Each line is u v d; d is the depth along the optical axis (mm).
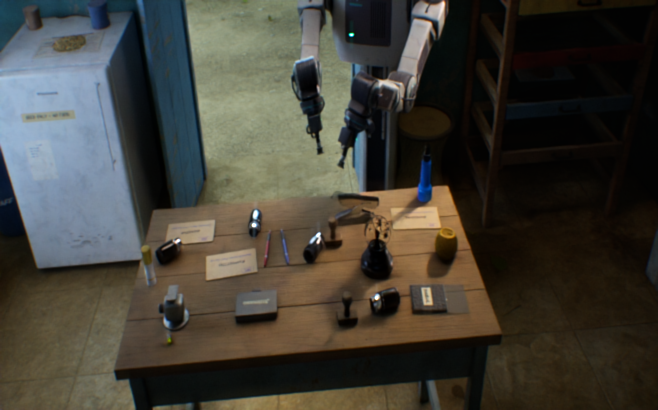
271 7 5546
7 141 2587
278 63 4635
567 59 2653
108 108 2549
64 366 2506
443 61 3210
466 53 3198
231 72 4562
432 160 3060
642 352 2430
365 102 1570
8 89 2482
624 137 2865
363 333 1479
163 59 2738
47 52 2610
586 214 3099
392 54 2073
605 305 2627
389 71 2306
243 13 5457
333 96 4192
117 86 2617
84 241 2845
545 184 3307
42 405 2366
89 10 2752
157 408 2332
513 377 2367
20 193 2706
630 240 2938
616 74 3311
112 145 2628
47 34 2772
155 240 1782
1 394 2414
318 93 1625
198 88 4377
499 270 2819
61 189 2710
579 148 2865
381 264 1611
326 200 1892
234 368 1453
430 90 3281
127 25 2826
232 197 3345
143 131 3025
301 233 1777
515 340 2504
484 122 3103
